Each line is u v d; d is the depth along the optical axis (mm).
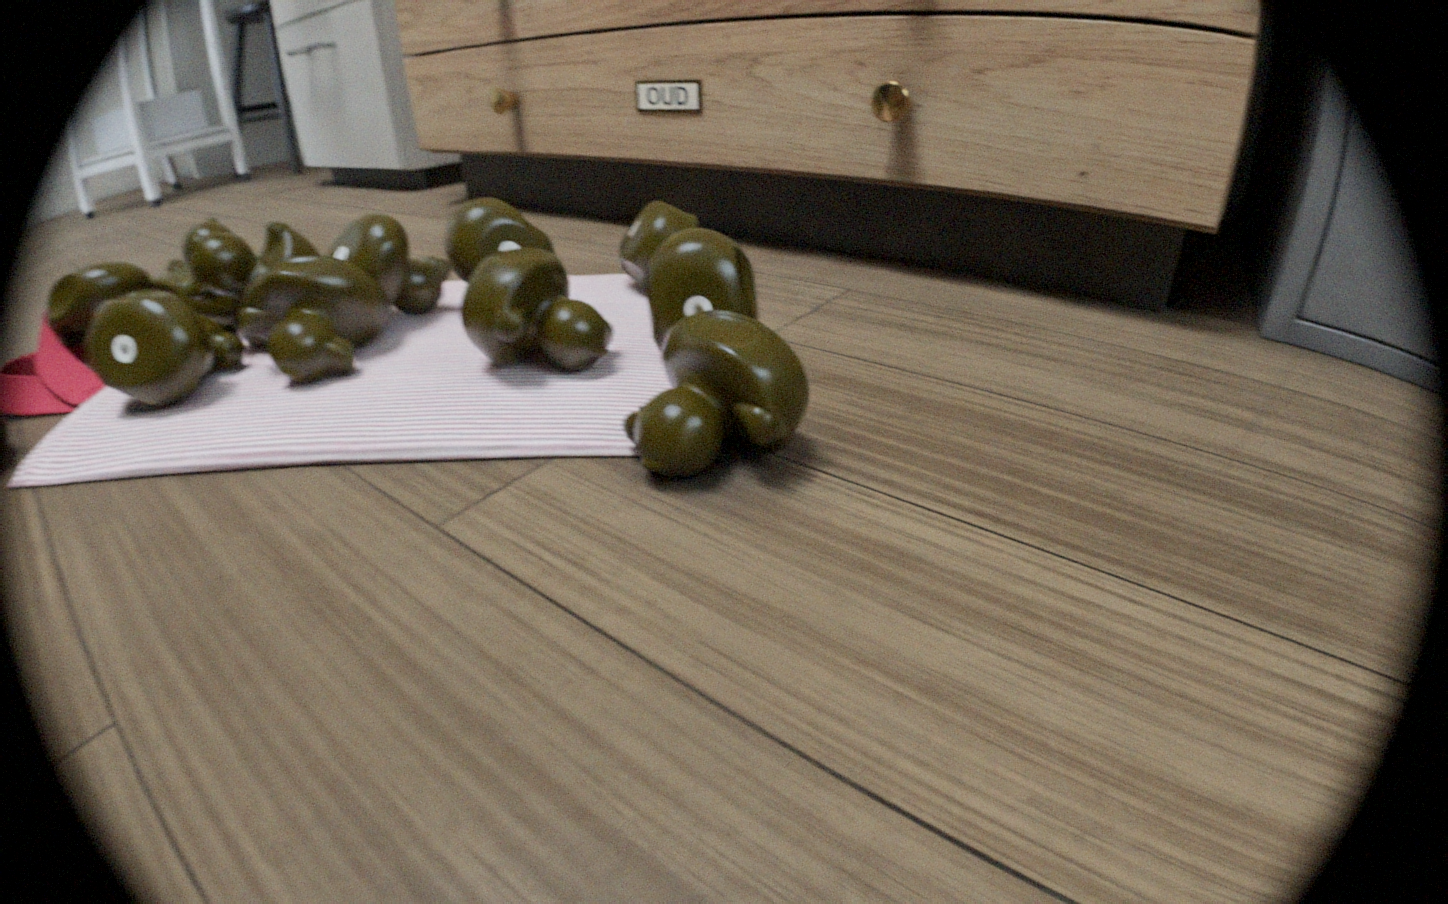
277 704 199
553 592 246
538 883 154
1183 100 397
